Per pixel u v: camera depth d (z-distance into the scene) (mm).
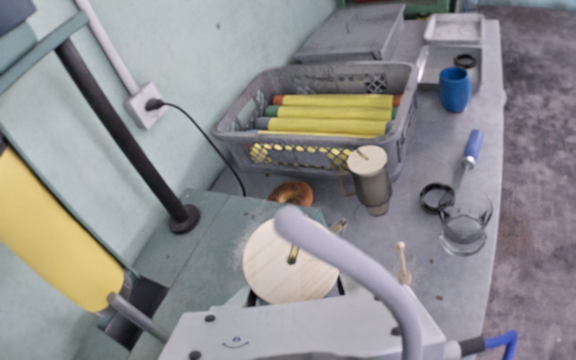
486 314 1195
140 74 694
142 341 517
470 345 147
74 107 574
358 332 155
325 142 670
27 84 484
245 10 952
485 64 900
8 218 350
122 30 635
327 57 1020
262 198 810
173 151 803
